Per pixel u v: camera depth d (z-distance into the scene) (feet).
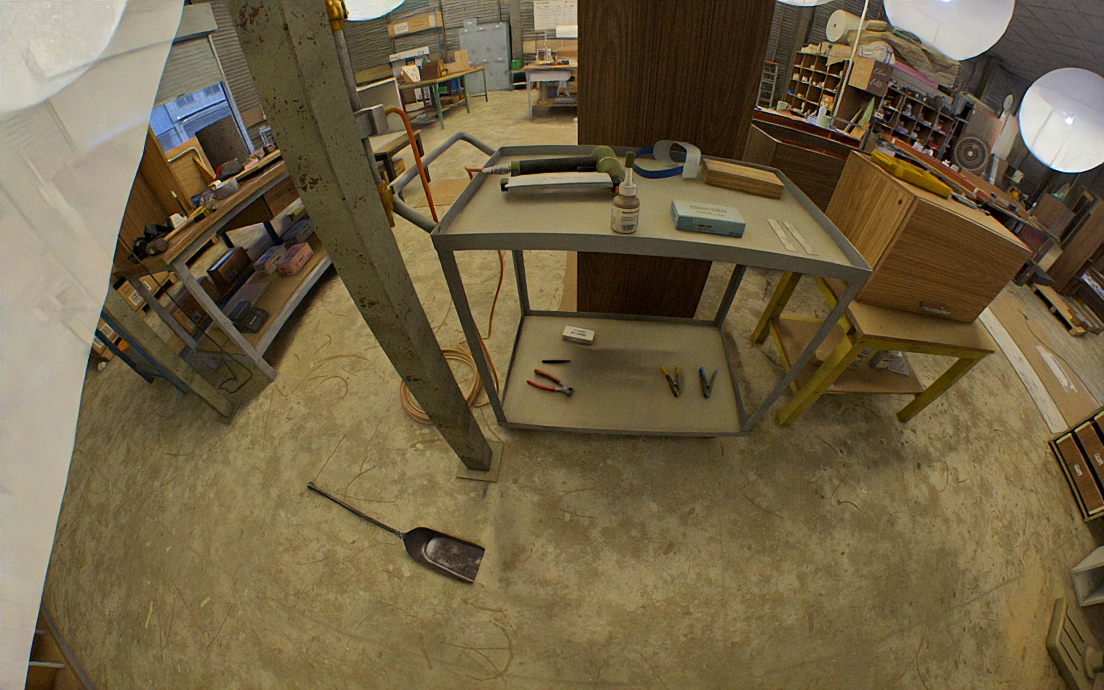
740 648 2.192
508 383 3.709
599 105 2.602
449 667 2.158
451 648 2.280
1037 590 1.436
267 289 4.742
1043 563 1.611
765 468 3.373
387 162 6.609
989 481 2.689
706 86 2.319
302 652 2.004
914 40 8.277
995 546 2.087
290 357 4.521
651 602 2.578
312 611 2.309
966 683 1.204
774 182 2.173
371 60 20.720
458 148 10.985
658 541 2.960
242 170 3.909
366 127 1.114
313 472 3.332
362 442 3.635
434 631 2.371
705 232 1.810
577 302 4.637
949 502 2.678
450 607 2.538
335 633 2.210
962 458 3.028
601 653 2.289
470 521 3.108
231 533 2.667
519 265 3.738
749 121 2.497
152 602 1.776
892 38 8.469
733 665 2.095
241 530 2.720
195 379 3.116
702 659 2.175
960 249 1.797
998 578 1.811
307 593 2.422
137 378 4.178
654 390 3.627
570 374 3.781
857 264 1.638
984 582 1.864
